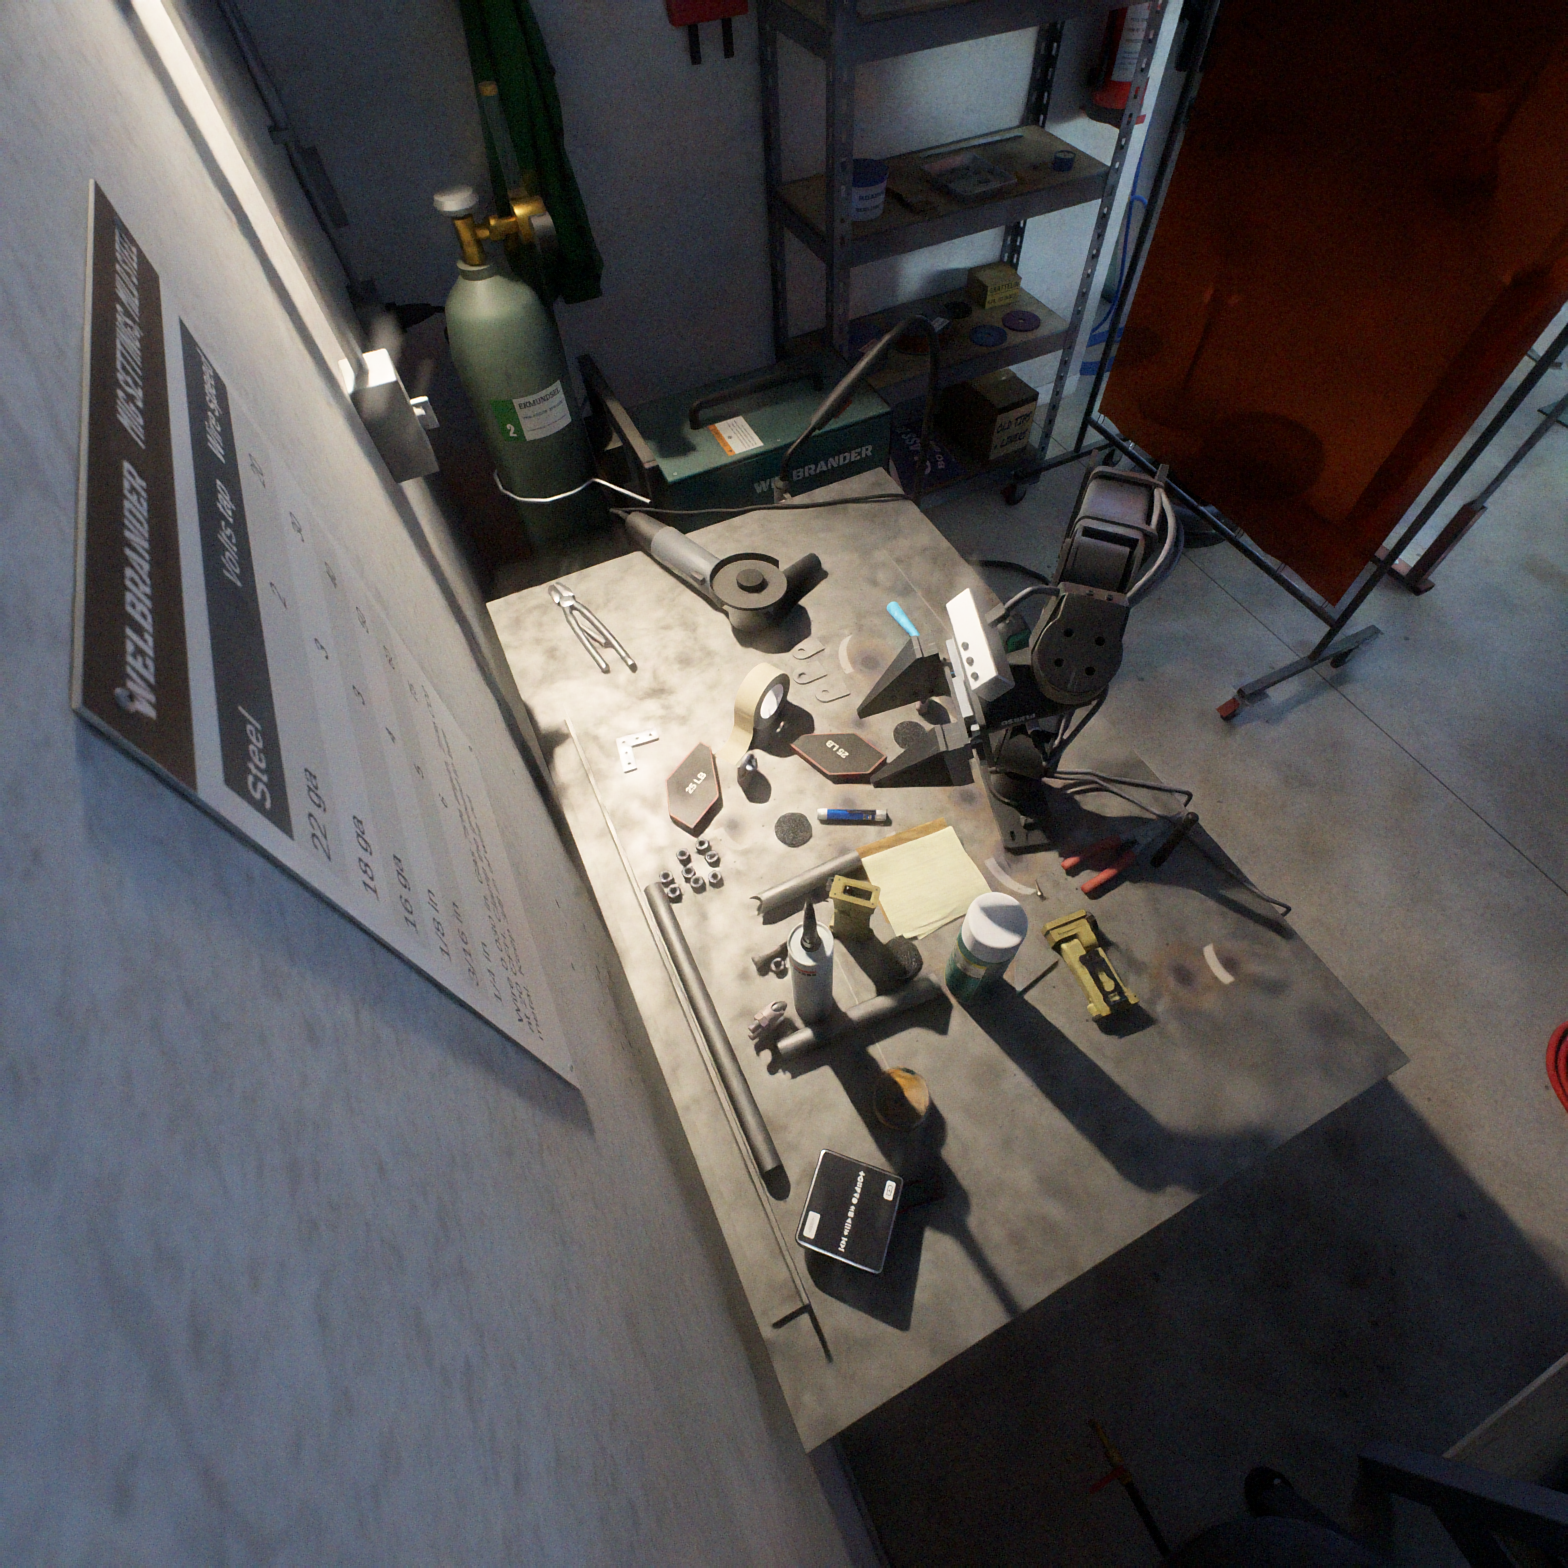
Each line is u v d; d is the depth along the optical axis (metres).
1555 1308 1.472
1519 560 2.541
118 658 0.185
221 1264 0.141
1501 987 1.798
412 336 1.934
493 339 1.214
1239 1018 0.901
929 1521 1.336
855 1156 0.834
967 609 0.616
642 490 1.765
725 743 1.132
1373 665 2.322
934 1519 1.338
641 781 1.101
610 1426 0.303
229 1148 0.156
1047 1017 0.908
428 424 0.922
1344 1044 0.882
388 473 0.905
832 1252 0.756
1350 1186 1.590
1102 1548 1.312
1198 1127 0.840
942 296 2.482
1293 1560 0.942
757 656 1.222
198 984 0.168
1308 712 2.235
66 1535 0.097
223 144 0.716
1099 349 3.280
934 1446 1.389
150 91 0.501
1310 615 2.436
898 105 2.036
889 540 1.358
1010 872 1.009
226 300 0.465
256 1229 0.154
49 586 0.175
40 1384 0.101
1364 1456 1.338
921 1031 0.903
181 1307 0.128
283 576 0.338
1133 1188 0.811
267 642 0.286
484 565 2.316
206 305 0.414
